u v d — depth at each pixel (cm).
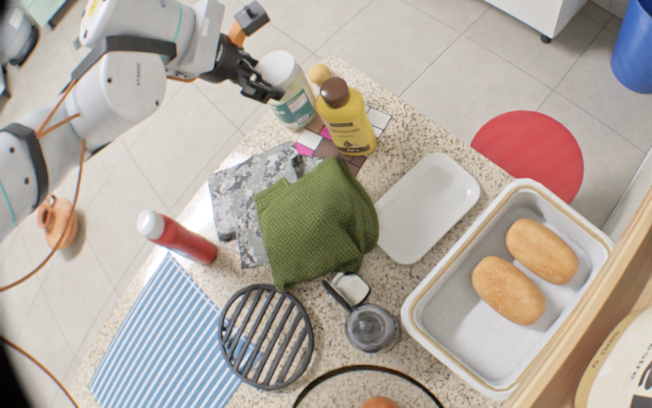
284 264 67.0
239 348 64.3
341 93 61.1
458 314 68.1
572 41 183.4
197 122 165.3
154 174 155.9
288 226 69.9
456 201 74.8
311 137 79.1
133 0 36.7
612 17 190.0
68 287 133.8
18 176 27.2
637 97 173.9
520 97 171.8
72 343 124.4
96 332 128.3
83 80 35.3
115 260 140.9
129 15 36.7
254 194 74.5
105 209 148.8
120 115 36.2
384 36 181.8
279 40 181.1
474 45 180.7
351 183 75.6
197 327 65.0
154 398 58.9
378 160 77.9
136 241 144.7
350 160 77.6
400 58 177.5
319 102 63.7
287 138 79.1
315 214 70.8
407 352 66.0
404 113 81.4
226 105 168.4
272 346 63.4
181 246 59.0
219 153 160.1
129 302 65.5
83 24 35.0
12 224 26.9
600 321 22.5
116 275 138.6
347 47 179.5
